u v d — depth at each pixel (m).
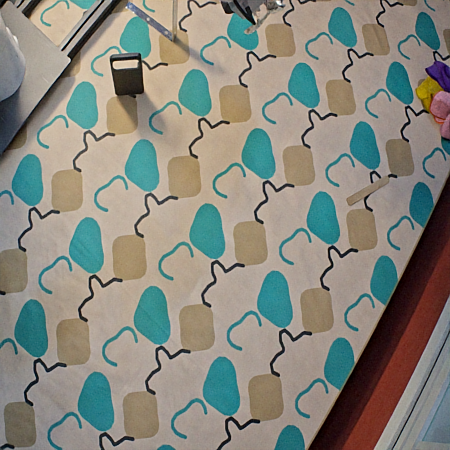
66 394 1.210
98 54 1.396
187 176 1.344
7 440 1.172
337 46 1.464
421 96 1.444
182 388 1.237
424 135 1.431
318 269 1.323
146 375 1.236
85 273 1.273
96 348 1.239
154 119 1.369
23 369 1.212
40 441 1.180
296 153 1.382
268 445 1.225
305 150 1.387
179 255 1.301
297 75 1.431
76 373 1.222
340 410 1.480
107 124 1.356
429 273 1.413
